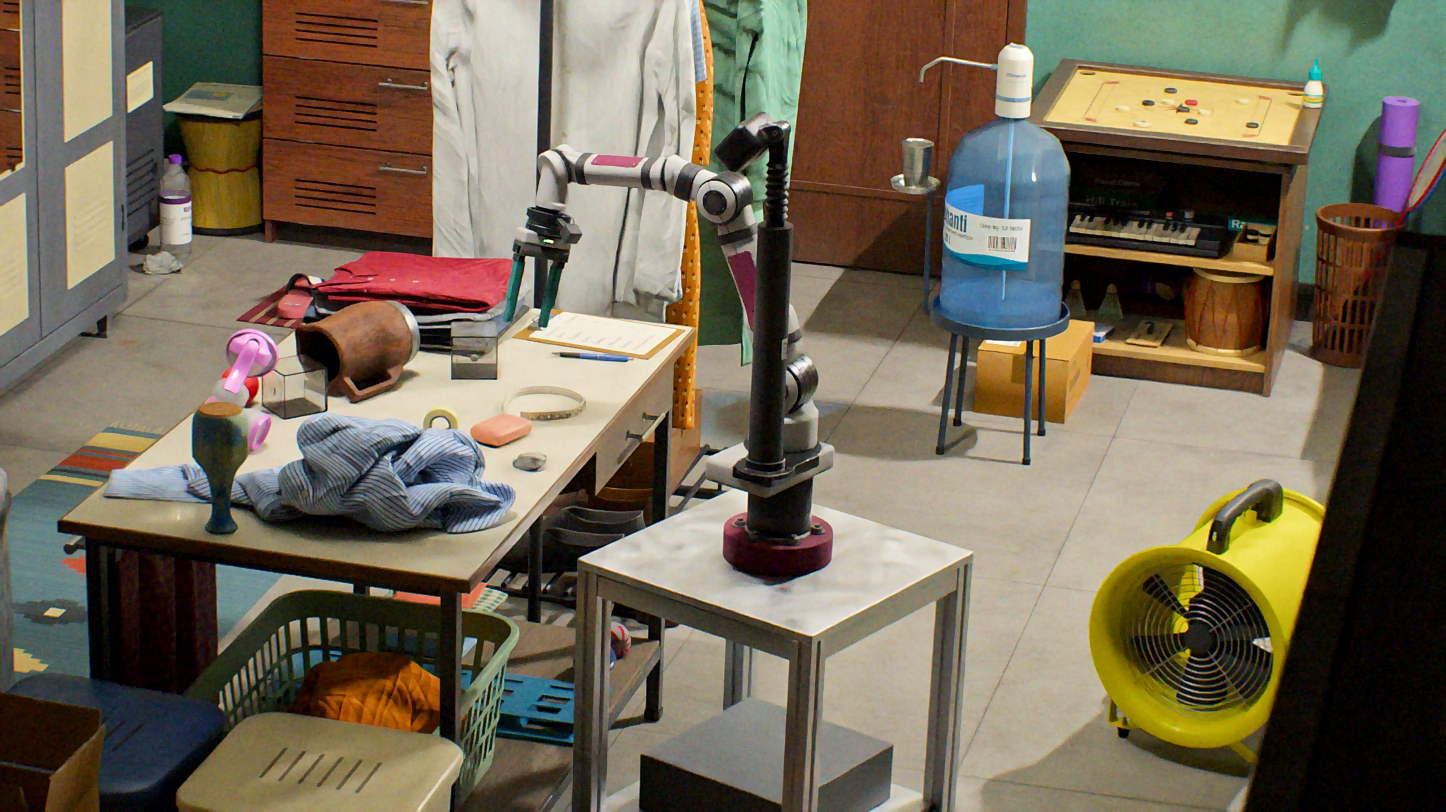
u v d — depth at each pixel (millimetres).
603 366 5639
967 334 7232
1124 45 8279
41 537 6732
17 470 7092
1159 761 5918
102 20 7618
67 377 7661
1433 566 1220
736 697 5620
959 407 7533
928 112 8462
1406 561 1224
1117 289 8300
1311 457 7416
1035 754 5937
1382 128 8058
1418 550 1235
